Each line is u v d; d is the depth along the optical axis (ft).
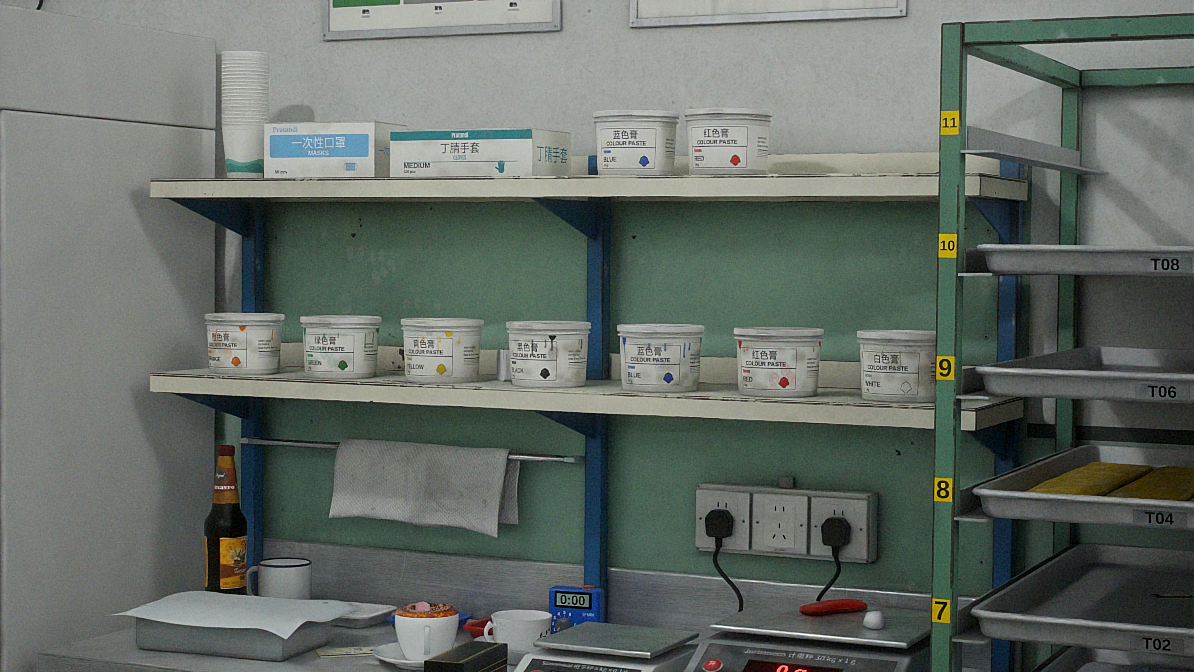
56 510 9.995
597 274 10.124
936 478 7.420
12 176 9.645
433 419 10.728
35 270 9.809
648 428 10.202
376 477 10.505
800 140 9.820
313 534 11.072
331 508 10.627
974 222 9.461
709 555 10.085
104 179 10.257
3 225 9.606
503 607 10.518
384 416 10.855
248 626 9.371
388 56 10.781
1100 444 9.258
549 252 10.404
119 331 10.397
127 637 10.020
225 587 10.350
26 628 9.821
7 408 9.657
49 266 9.900
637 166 9.323
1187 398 7.071
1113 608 8.029
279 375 10.246
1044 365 8.287
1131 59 9.142
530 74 10.427
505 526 10.566
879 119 9.649
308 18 10.985
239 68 10.369
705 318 10.051
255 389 10.095
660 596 10.138
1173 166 9.080
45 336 9.887
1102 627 7.193
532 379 9.514
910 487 9.635
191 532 10.998
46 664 9.629
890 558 9.689
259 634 9.469
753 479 9.972
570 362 9.526
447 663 8.721
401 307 10.787
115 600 10.428
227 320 10.223
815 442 9.829
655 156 9.340
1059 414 9.232
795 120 9.828
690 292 10.080
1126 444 9.208
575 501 10.389
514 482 10.342
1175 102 9.067
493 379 10.101
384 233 10.816
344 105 10.907
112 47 10.285
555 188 9.352
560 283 10.383
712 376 9.968
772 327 9.352
